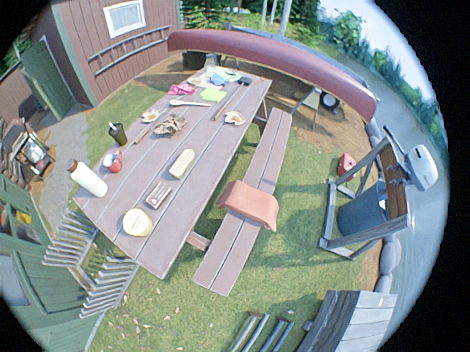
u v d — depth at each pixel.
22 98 1.999
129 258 0.985
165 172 0.750
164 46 2.951
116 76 2.356
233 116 0.939
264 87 1.183
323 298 0.942
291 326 0.816
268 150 1.210
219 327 0.896
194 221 0.640
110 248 1.193
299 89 2.653
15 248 0.441
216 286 0.748
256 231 0.908
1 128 1.132
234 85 1.168
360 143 1.993
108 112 2.163
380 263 0.977
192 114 0.958
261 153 1.193
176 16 2.483
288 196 1.488
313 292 0.995
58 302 0.494
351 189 1.526
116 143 0.846
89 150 1.759
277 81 2.727
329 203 1.367
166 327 0.873
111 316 0.848
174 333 0.845
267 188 1.049
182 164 0.713
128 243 0.580
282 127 1.356
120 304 0.929
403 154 0.463
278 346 0.711
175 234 0.611
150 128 0.900
